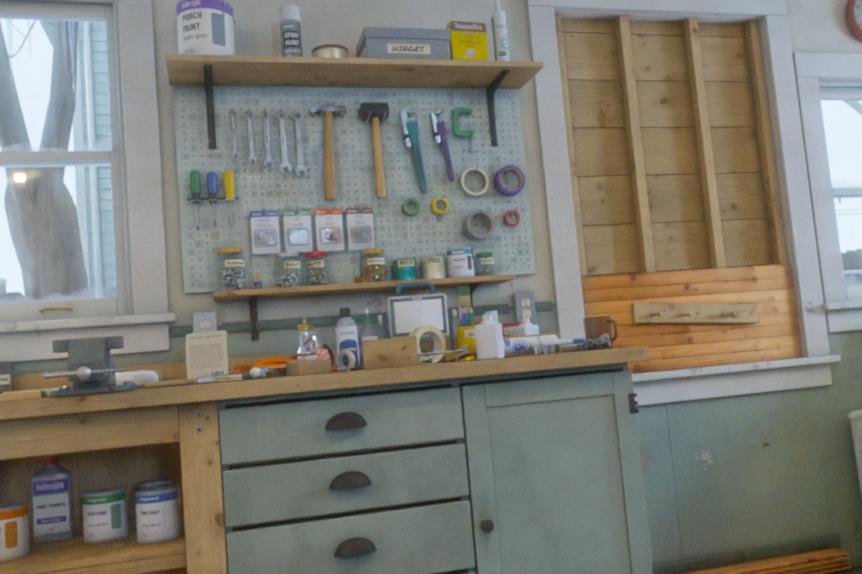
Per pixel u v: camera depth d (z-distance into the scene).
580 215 2.895
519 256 2.770
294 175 2.595
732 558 2.869
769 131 3.149
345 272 2.605
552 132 2.857
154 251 2.460
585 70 3.011
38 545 2.065
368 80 2.625
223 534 1.879
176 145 2.508
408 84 2.695
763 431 2.975
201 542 1.864
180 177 2.501
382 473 1.991
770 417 2.989
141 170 2.475
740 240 3.110
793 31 3.206
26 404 1.754
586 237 2.938
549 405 2.132
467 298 2.410
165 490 1.996
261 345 2.533
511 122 2.816
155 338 2.437
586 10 2.969
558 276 2.803
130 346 2.416
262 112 2.569
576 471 2.132
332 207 2.617
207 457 1.887
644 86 3.071
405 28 2.544
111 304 2.464
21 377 2.326
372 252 2.562
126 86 2.490
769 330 3.029
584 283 2.849
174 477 2.236
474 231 2.736
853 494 3.048
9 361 2.279
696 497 2.874
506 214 2.745
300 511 1.930
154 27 2.552
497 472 2.075
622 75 3.029
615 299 2.875
